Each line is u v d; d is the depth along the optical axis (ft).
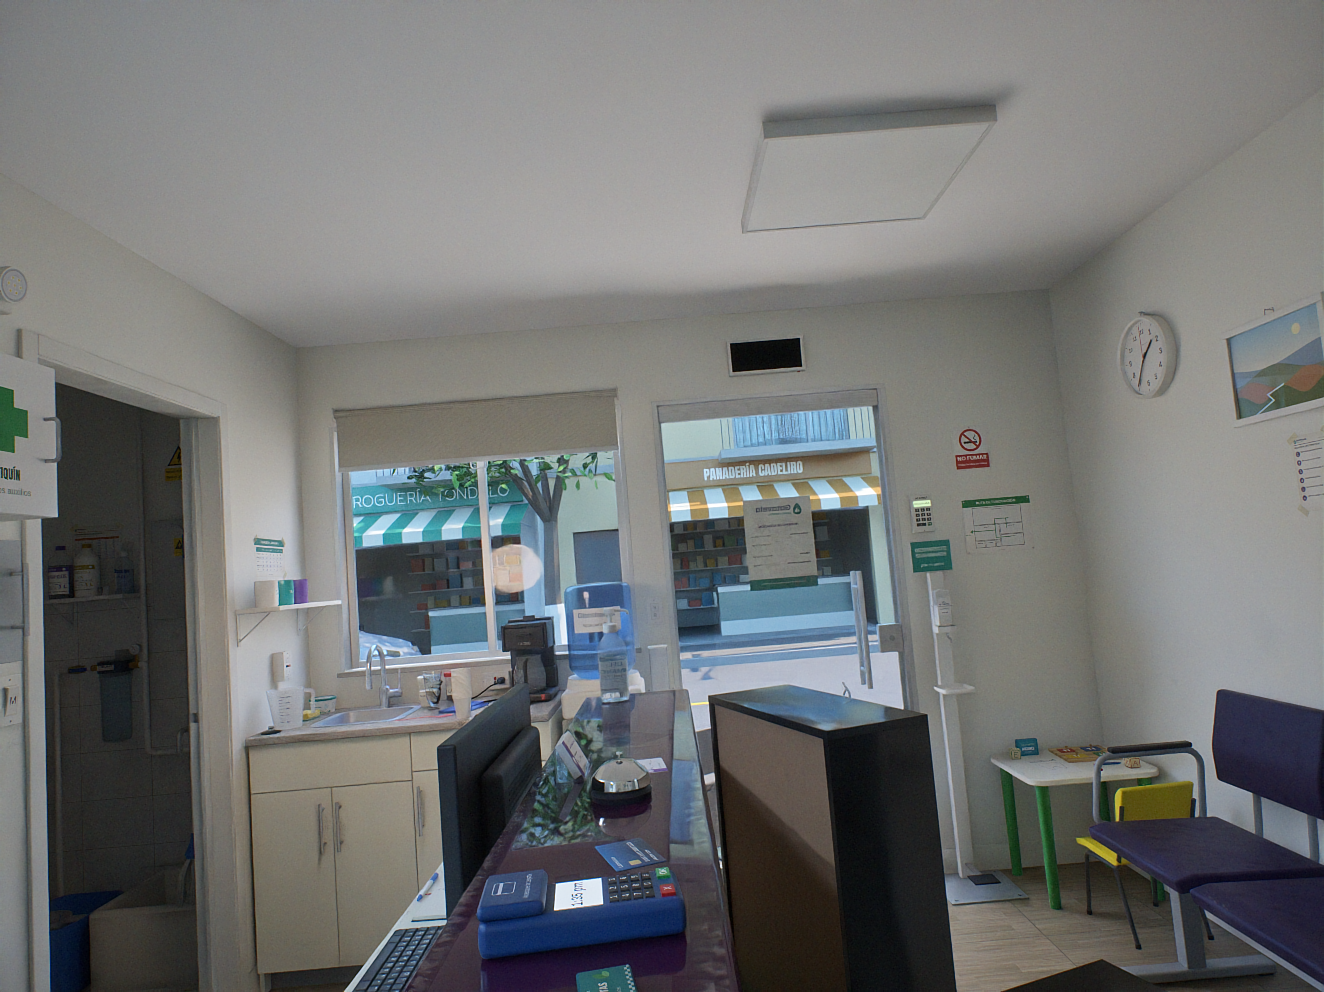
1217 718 8.778
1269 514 8.124
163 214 7.654
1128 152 8.011
